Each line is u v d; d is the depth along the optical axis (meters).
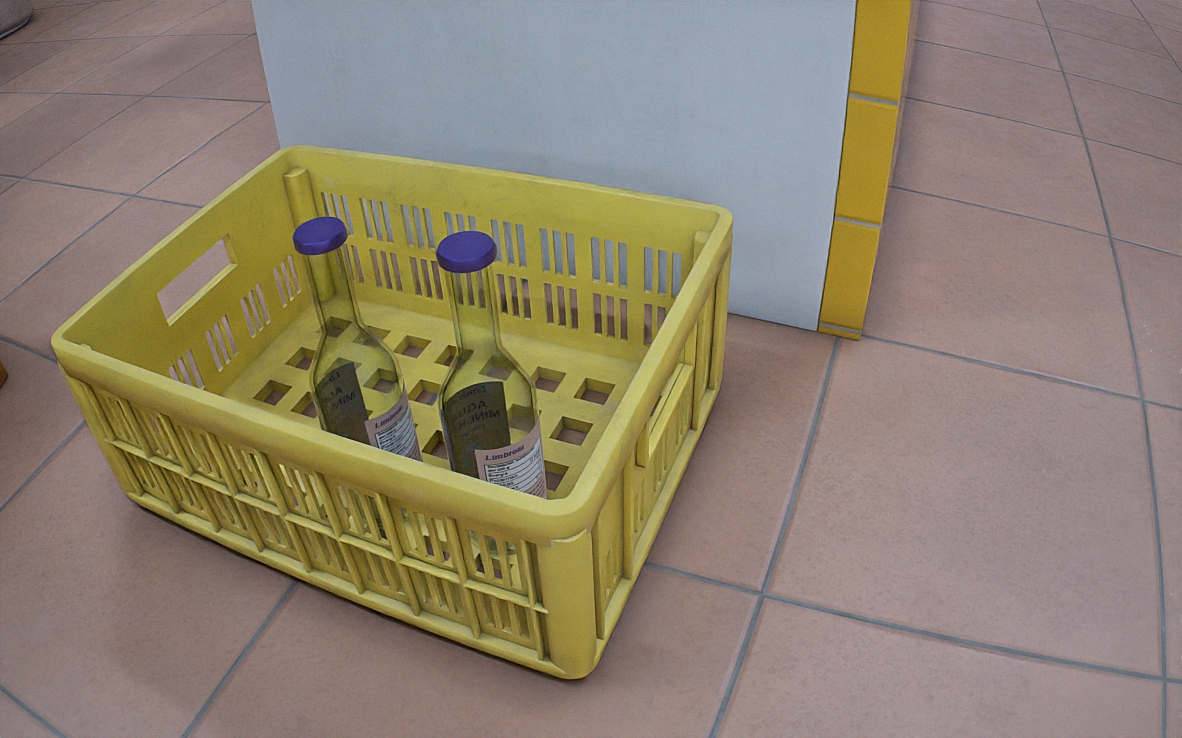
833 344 0.751
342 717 0.491
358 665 0.521
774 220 0.714
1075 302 0.788
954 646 0.507
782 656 0.515
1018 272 0.830
